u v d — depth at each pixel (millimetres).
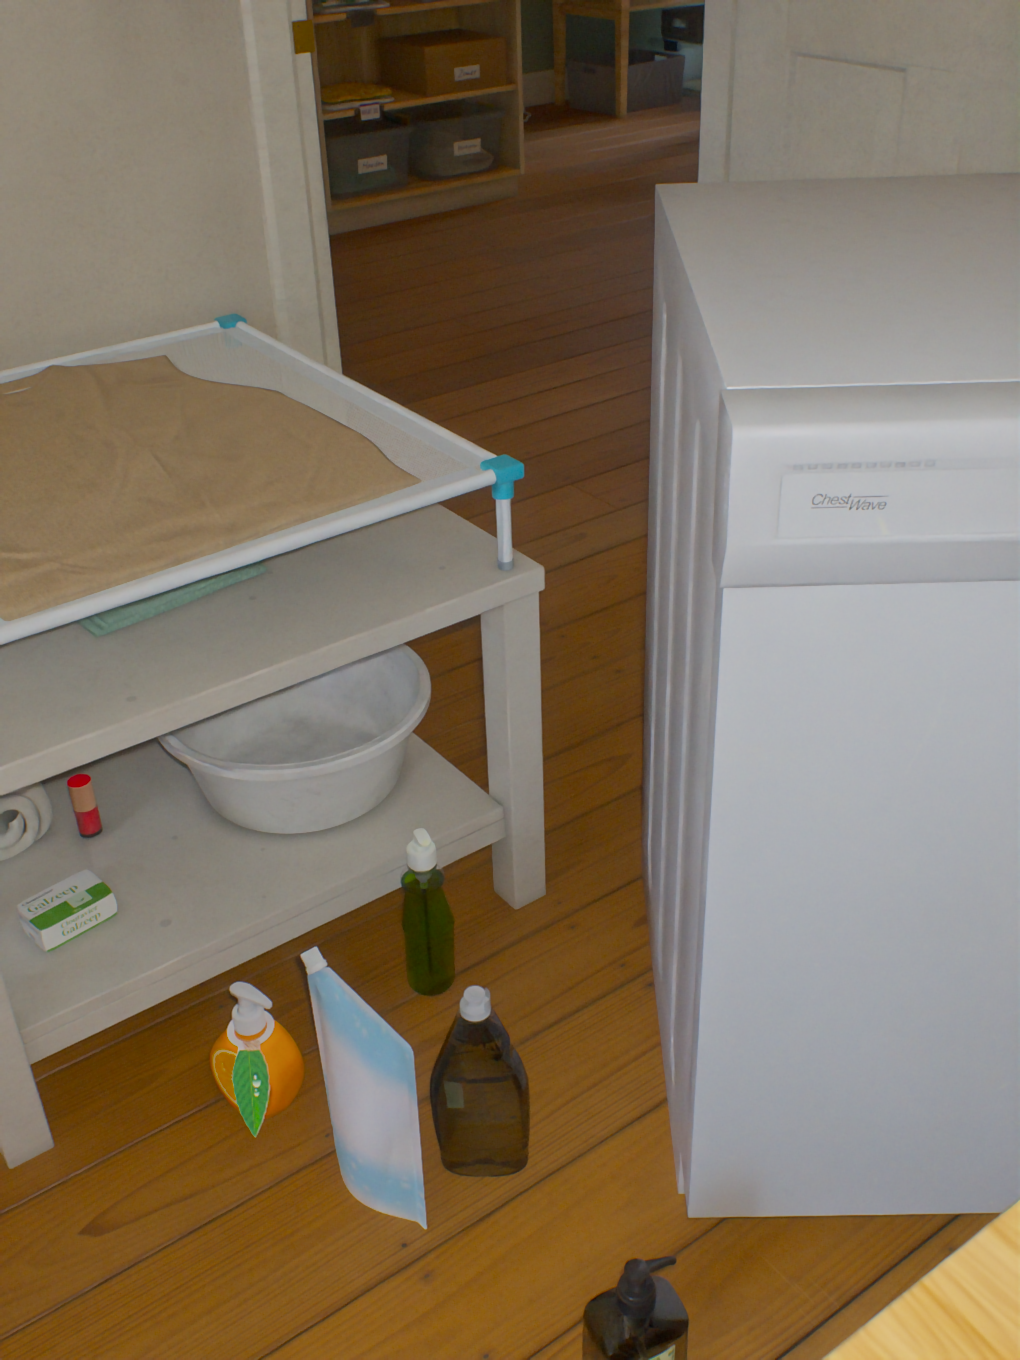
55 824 1717
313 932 1771
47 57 1706
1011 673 999
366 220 4694
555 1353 1282
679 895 1363
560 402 3294
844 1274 1342
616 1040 1602
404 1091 1301
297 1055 1496
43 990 1475
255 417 1623
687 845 1247
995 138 1972
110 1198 1440
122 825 1711
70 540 1364
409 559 1587
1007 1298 487
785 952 1142
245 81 1863
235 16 1820
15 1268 1374
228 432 1588
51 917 1522
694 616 1174
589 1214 1407
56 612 1250
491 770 1718
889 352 971
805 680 1002
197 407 1657
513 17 4688
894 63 2070
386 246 4497
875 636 983
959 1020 1183
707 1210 1316
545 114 6289
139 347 1872
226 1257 1377
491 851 1896
